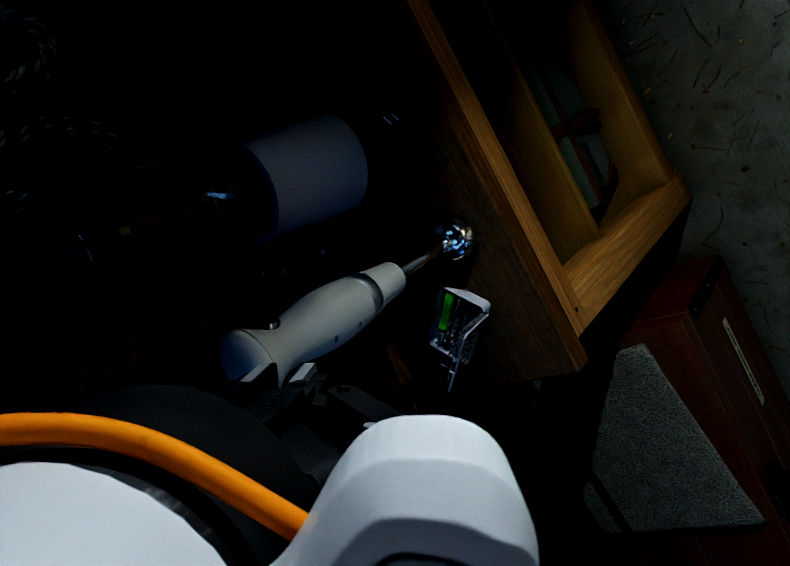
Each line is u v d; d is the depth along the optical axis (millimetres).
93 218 524
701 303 1056
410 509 58
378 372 898
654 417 1049
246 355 458
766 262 1206
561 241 1021
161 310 950
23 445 89
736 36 1081
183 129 1034
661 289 1178
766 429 1100
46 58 732
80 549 66
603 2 1201
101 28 1022
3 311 800
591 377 1098
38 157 890
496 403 1310
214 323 1004
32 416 83
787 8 1018
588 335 1139
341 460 75
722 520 1043
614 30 1210
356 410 180
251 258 1066
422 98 681
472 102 743
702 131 1182
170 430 101
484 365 795
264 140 680
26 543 64
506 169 752
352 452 72
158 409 108
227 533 86
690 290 1093
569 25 1168
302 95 807
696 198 1242
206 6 859
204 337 810
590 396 1121
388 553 59
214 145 991
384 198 780
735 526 1031
